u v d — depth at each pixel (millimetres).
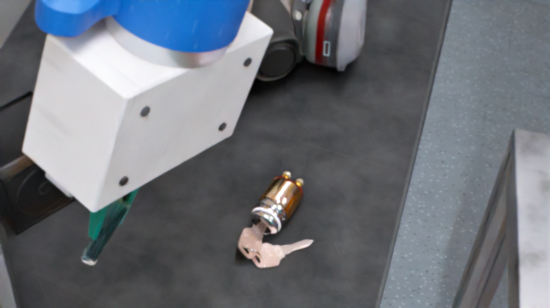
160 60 499
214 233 885
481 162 2021
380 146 948
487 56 2196
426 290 1846
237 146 941
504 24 2260
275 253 873
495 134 2065
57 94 507
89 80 486
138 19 482
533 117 2099
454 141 2049
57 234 879
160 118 522
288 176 891
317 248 880
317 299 852
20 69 990
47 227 883
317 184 919
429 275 1864
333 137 952
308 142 947
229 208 901
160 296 848
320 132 954
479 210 1953
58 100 508
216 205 902
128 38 495
